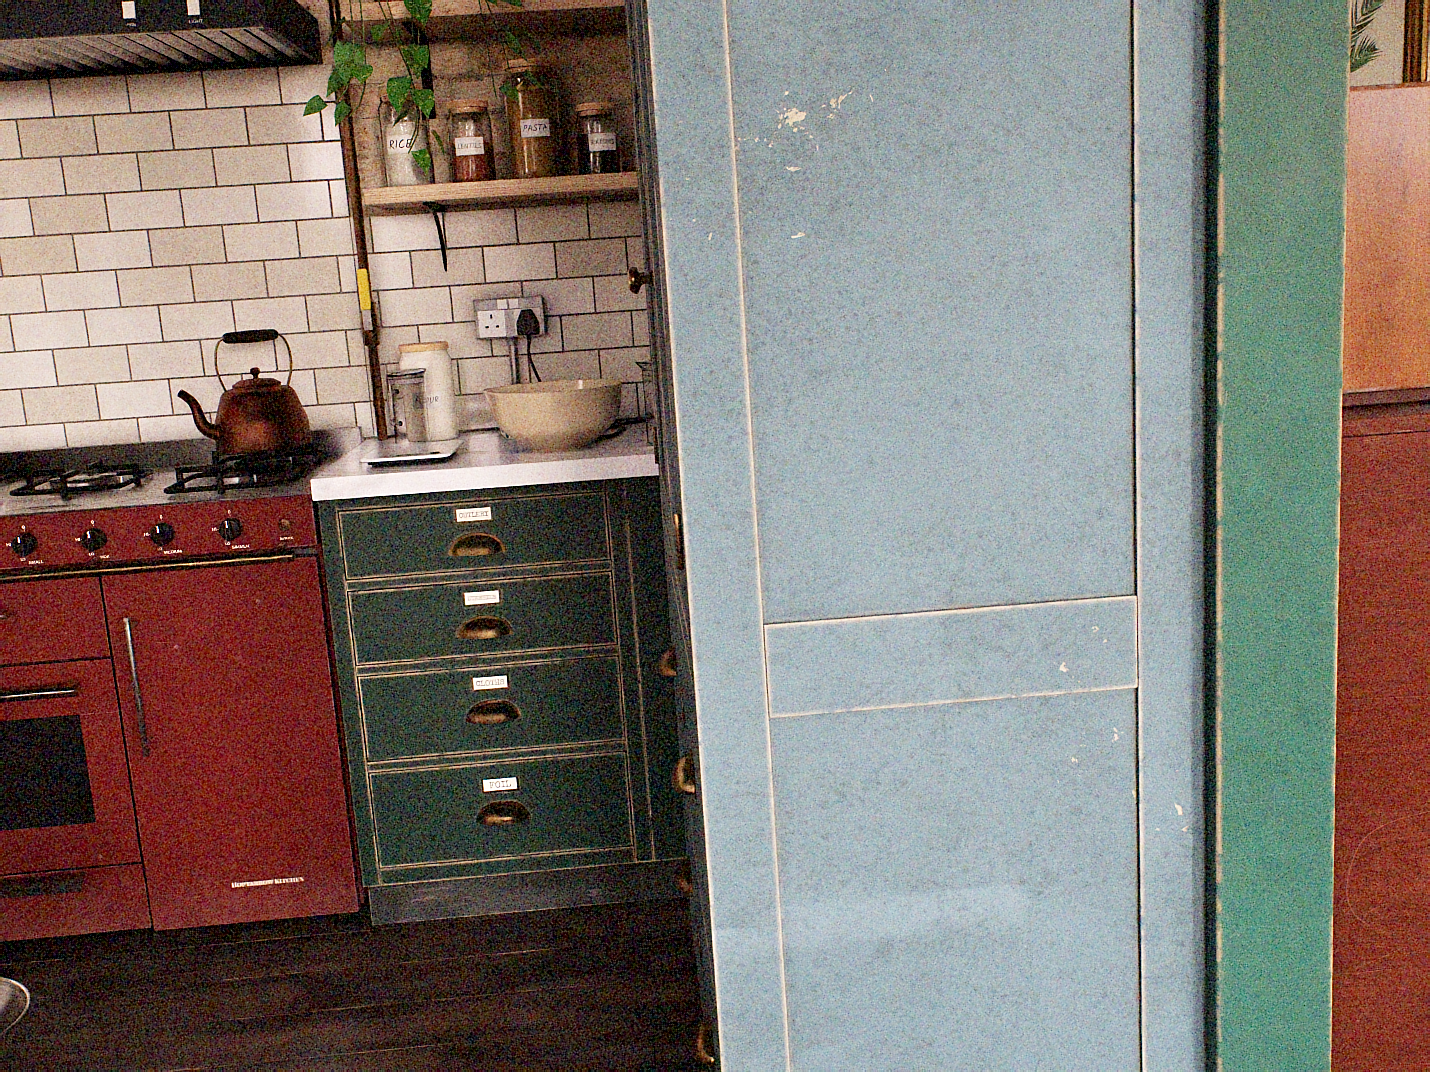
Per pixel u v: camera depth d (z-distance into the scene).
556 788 2.732
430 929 2.774
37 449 3.088
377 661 2.663
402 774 2.707
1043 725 1.508
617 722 2.716
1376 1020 1.582
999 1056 1.577
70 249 3.030
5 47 2.667
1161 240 1.414
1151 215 1.409
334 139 3.023
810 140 1.381
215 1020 2.487
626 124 3.070
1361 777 1.527
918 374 1.430
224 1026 2.464
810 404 1.428
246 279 3.065
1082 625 1.483
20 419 3.088
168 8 2.499
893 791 1.511
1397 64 3.137
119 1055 2.395
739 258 1.390
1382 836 1.541
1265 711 1.484
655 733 2.725
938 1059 1.573
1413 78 3.133
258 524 2.584
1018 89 1.384
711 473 1.428
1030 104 1.388
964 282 1.416
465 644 2.668
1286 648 1.473
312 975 2.623
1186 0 1.372
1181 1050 1.582
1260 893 1.522
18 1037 2.478
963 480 1.453
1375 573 1.485
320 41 2.993
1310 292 1.405
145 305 3.066
